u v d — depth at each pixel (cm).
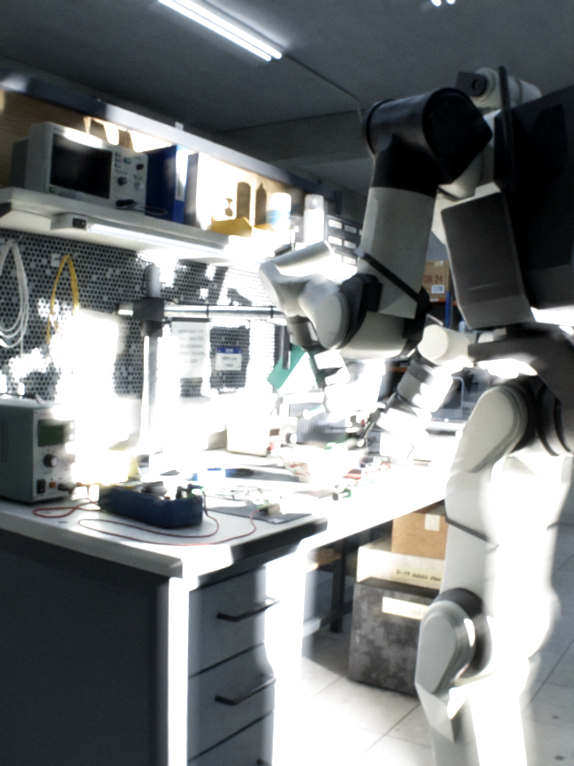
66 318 159.9
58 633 117.9
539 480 114.6
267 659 127.9
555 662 247.2
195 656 111.4
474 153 94.6
